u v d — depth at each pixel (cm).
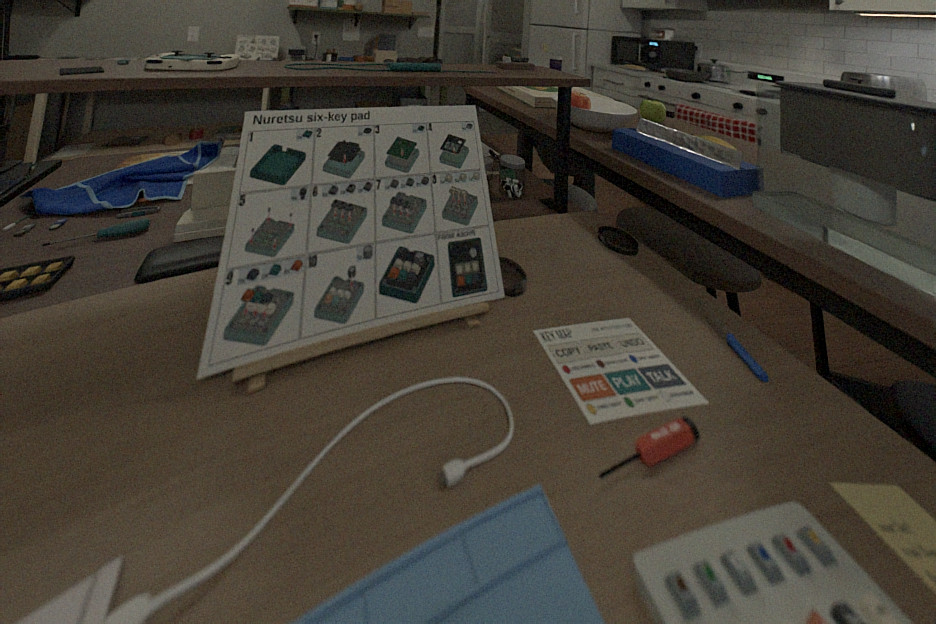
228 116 293.9
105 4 269.4
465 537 36.3
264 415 44.1
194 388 46.7
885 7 193.0
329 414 44.3
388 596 33.4
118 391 46.7
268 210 54.8
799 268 60.6
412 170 63.8
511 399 47.3
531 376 50.1
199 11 287.7
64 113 257.2
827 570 38.3
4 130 103.1
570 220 86.5
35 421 44.5
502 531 37.0
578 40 317.3
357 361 50.0
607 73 299.6
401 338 53.4
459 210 63.5
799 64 243.5
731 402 51.1
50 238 75.5
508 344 54.0
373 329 52.4
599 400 48.4
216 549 35.5
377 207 59.5
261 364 47.2
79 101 264.8
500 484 40.0
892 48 213.1
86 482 39.7
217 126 280.1
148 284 61.4
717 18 285.9
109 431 43.2
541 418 45.8
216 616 32.7
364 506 37.8
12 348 52.4
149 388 46.9
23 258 70.5
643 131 97.4
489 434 43.7
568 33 329.2
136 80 63.0
